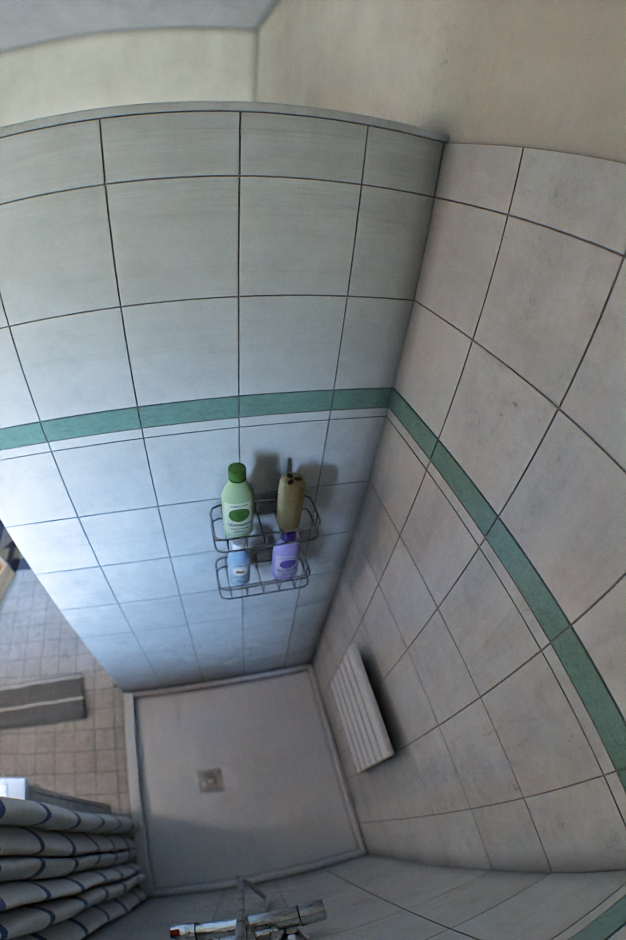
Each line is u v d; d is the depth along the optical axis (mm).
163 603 1235
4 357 584
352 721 1183
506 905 361
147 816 1377
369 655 1146
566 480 417
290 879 1136
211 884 1181
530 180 340
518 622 526
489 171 396
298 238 558
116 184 441
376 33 475
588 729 382
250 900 900
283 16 824
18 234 451
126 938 592
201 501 947
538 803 456
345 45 589
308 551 1190
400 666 945
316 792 1484
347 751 1450
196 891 1157
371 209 535
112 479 839
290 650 1722
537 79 256
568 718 419
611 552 358
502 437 523
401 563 896
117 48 1052
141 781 1481
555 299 373
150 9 829
